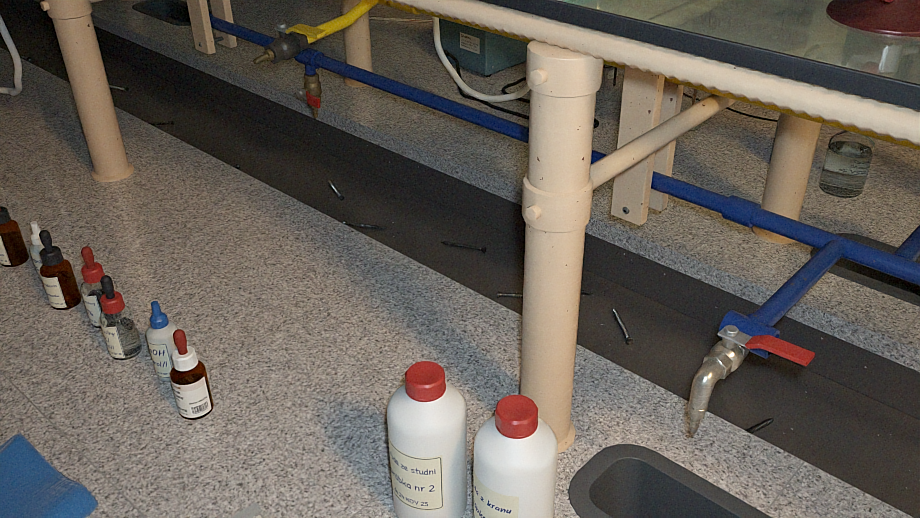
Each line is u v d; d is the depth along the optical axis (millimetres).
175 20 2179
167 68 2076
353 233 1298
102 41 2258
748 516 837
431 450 765
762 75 586
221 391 1000
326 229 1308
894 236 1277
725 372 746
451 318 1115
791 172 1207
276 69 1889
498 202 1463
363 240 1280
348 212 1552
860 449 1050
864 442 1060
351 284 1183
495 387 1001
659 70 633
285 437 936
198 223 1327
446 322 1108
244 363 1042
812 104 563
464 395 990
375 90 1782
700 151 1525
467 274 1379
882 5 617
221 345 1072
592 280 1362
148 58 2122
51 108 1712
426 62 1919
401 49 1994
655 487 902
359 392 996
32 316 1127
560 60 677
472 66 1839
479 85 1800
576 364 1035
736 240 1271
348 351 1060
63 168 1489
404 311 1129
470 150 1537
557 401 880
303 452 917
